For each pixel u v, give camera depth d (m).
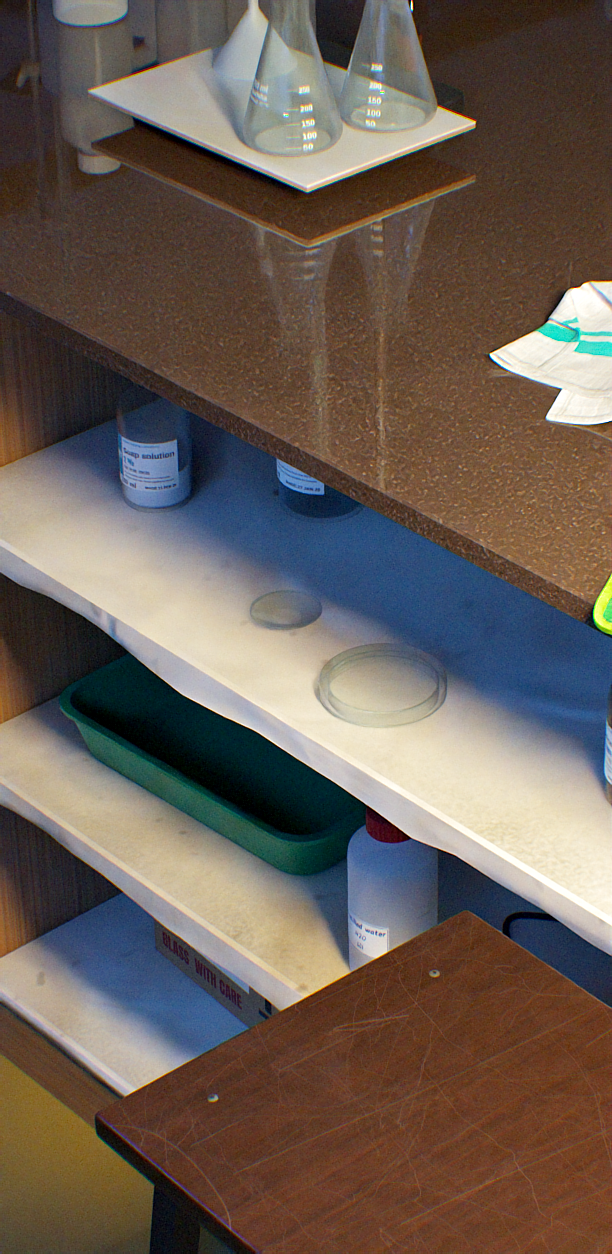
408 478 2.093
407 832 2.240
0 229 2.465
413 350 2.260
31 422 2.681
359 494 2.102
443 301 2.331
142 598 2.476
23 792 2.710
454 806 2.217
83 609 2.487
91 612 2.479
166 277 2.378
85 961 2.929
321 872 2.598
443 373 2.227
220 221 2.468
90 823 2.667
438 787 2.239
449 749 2.280
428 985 2.058
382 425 2.160
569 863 2.155
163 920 2.585
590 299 2.308
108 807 2.687
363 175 2.542
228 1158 1.913
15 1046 2.918
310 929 2.530
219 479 2.644
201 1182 1.894
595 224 2.448
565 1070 1.979
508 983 2.058
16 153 2.601
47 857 2.929
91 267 2.398
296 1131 1.934
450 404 2.185
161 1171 1.907
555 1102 1.952
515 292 2.342
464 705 2.331
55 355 2.668
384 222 2.459
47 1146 2.833
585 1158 1.905
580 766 2.258
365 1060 1.993
